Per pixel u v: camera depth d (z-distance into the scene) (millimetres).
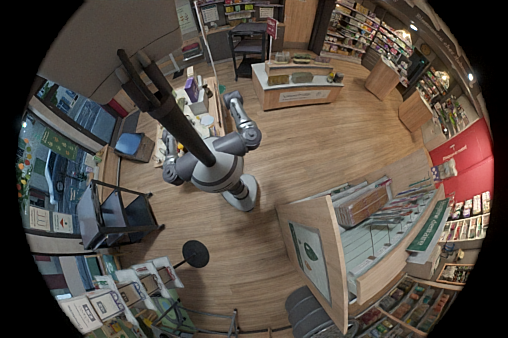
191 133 286
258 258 1442
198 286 1299
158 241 1481
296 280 1325
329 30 2018
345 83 2369
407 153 1822
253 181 1467
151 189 1714
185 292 1249
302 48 2822
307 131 1941
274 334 892
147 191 1704
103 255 911
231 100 571
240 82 2304
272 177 1743
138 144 1568
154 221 1569
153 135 2008
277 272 1375
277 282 1329
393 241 317
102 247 730
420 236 207
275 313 1155
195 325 1023
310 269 642
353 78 2474
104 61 54
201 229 1555
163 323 935
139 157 1626
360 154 1820
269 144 1882
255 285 1322
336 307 308
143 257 1377
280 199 1658
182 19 1368
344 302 262
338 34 1928
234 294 1276
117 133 2059
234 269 1397
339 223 773
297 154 1831
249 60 2286
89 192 639
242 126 528
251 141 516
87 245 467
